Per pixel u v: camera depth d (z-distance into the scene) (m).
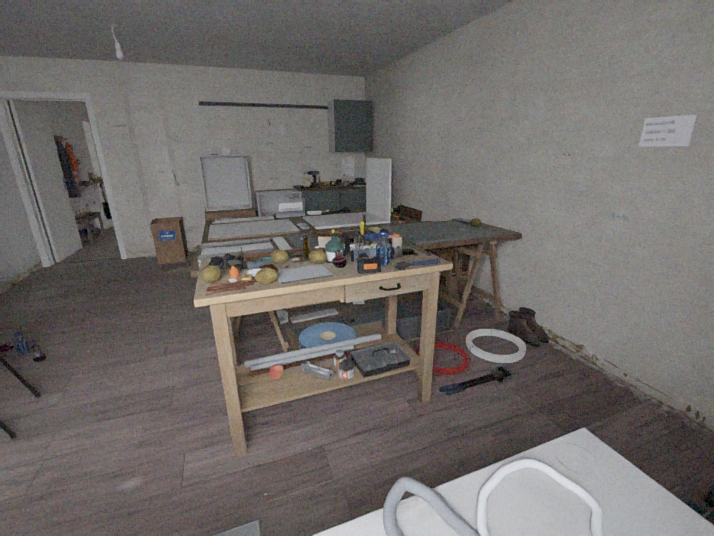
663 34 1.761
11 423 1.865
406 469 1.592
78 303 3.391
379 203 3.402
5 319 3.065
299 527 1.345
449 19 2.977
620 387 2.123
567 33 2.241
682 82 1.715
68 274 4.220
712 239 1.685
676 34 1.710
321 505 1.430
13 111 4.072
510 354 2.487
